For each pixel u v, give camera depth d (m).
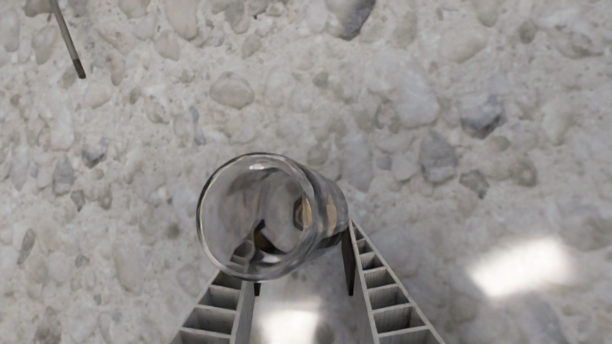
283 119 0.212
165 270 0.223
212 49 0.230
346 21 0.208
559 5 0.179
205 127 0.226
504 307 0.172
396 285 0.128
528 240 0.172
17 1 0.282
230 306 0.130
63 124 0.257
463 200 0.182
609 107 0.169
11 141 0.268
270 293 0.204
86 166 0.247
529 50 0.181
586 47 0.174
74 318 0.237
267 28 0.221
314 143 0.206
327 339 0.193
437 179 0.186
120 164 0.240
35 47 0.272
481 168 0.181
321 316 0.195
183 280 0.219
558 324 0.166
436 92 0.190
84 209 0.244
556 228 0.170
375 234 0.191
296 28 0.216
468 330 0.175
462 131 0.185
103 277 0.235
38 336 0.244
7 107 0.273
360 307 0.131
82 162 0.249
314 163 0.204
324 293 0.196
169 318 0.219
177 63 0.236
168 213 0.226
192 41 0.235
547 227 0.171
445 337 0.178
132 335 0.225
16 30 0.279
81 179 0.247
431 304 0.181
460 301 0.177
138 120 0.240
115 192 0.239
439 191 0.185
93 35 0.257
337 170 0.200
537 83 0.178
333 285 0.195
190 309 0.118
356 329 0.189
